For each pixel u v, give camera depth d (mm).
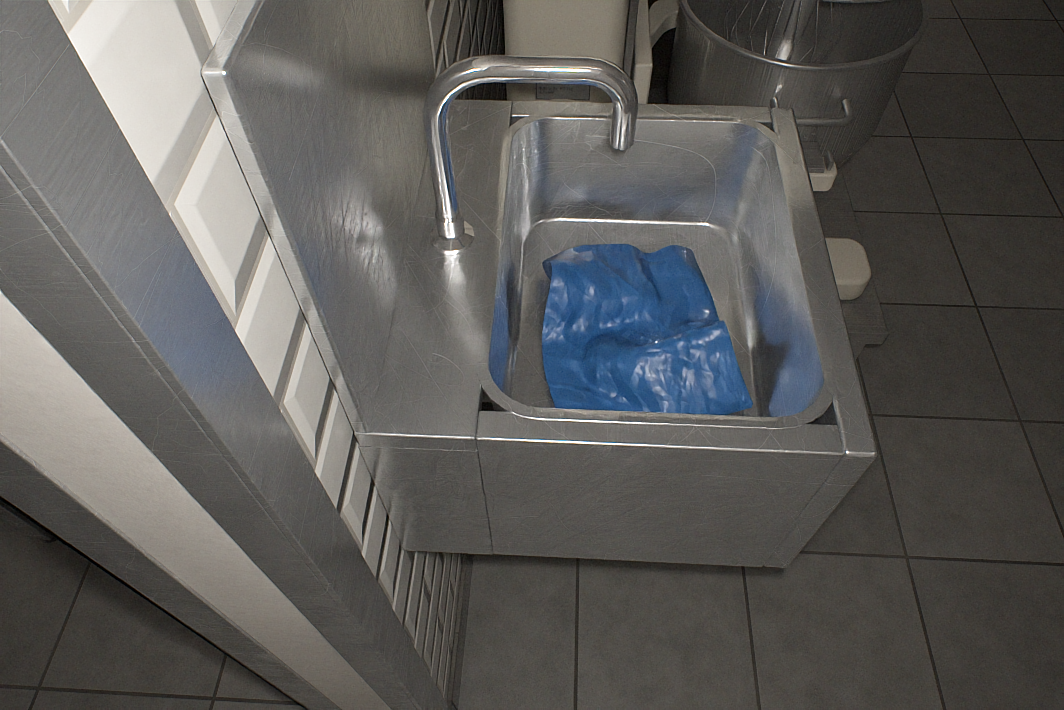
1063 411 1513
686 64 1009
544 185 810
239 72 305
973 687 1212
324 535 482
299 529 434
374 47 512
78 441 346
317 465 472
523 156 764
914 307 1676
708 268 805
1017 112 2078
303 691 828
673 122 743
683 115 745
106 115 239
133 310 258
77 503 402
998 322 1648
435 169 577
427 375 566
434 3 813
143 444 345
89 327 263
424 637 899
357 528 574
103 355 278
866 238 1803
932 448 1468
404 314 602
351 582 551
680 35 1012
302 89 377
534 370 730
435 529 682
